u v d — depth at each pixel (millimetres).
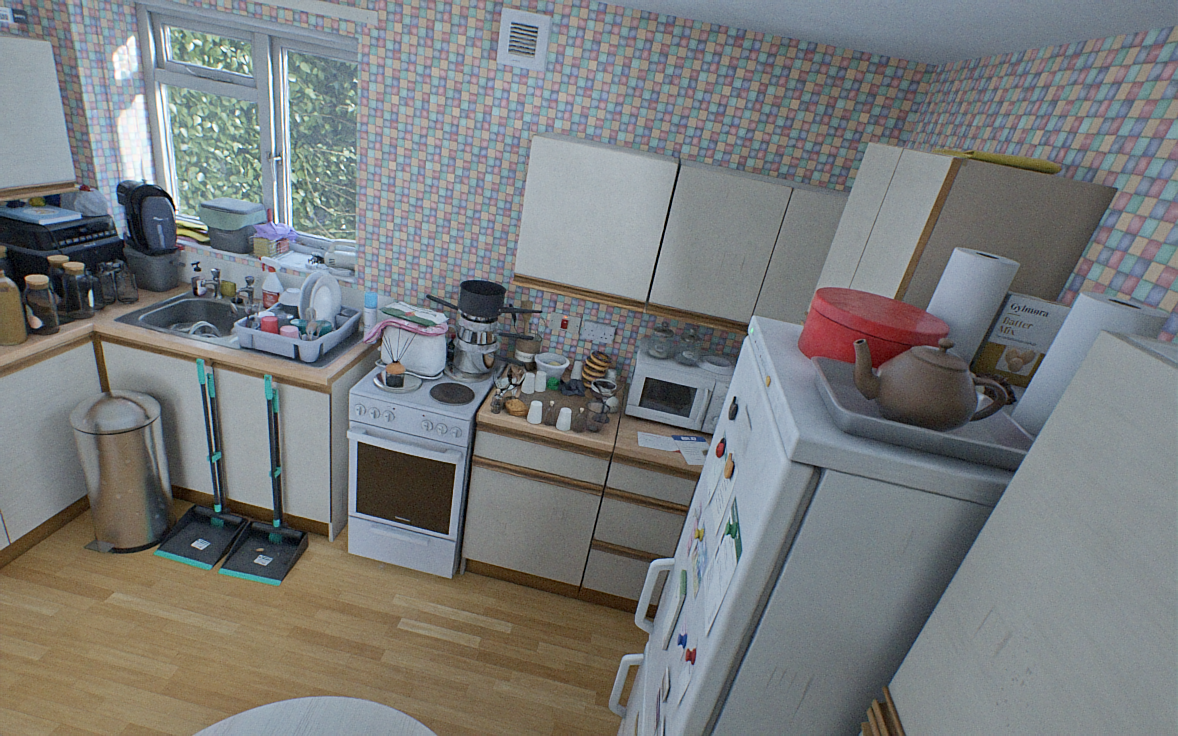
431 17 2375
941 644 847
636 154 2222
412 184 2659
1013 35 1473
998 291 1109
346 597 2585
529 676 2399
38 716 1953
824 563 920
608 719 2294
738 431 1197
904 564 899
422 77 2471
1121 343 657
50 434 2441
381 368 2594
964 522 855
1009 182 1205
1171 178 1065
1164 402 591
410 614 2564
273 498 2662
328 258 2943
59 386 2433
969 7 1291
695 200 2212
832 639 978
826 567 922
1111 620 594
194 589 2486
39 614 2268
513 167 2564
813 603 954
